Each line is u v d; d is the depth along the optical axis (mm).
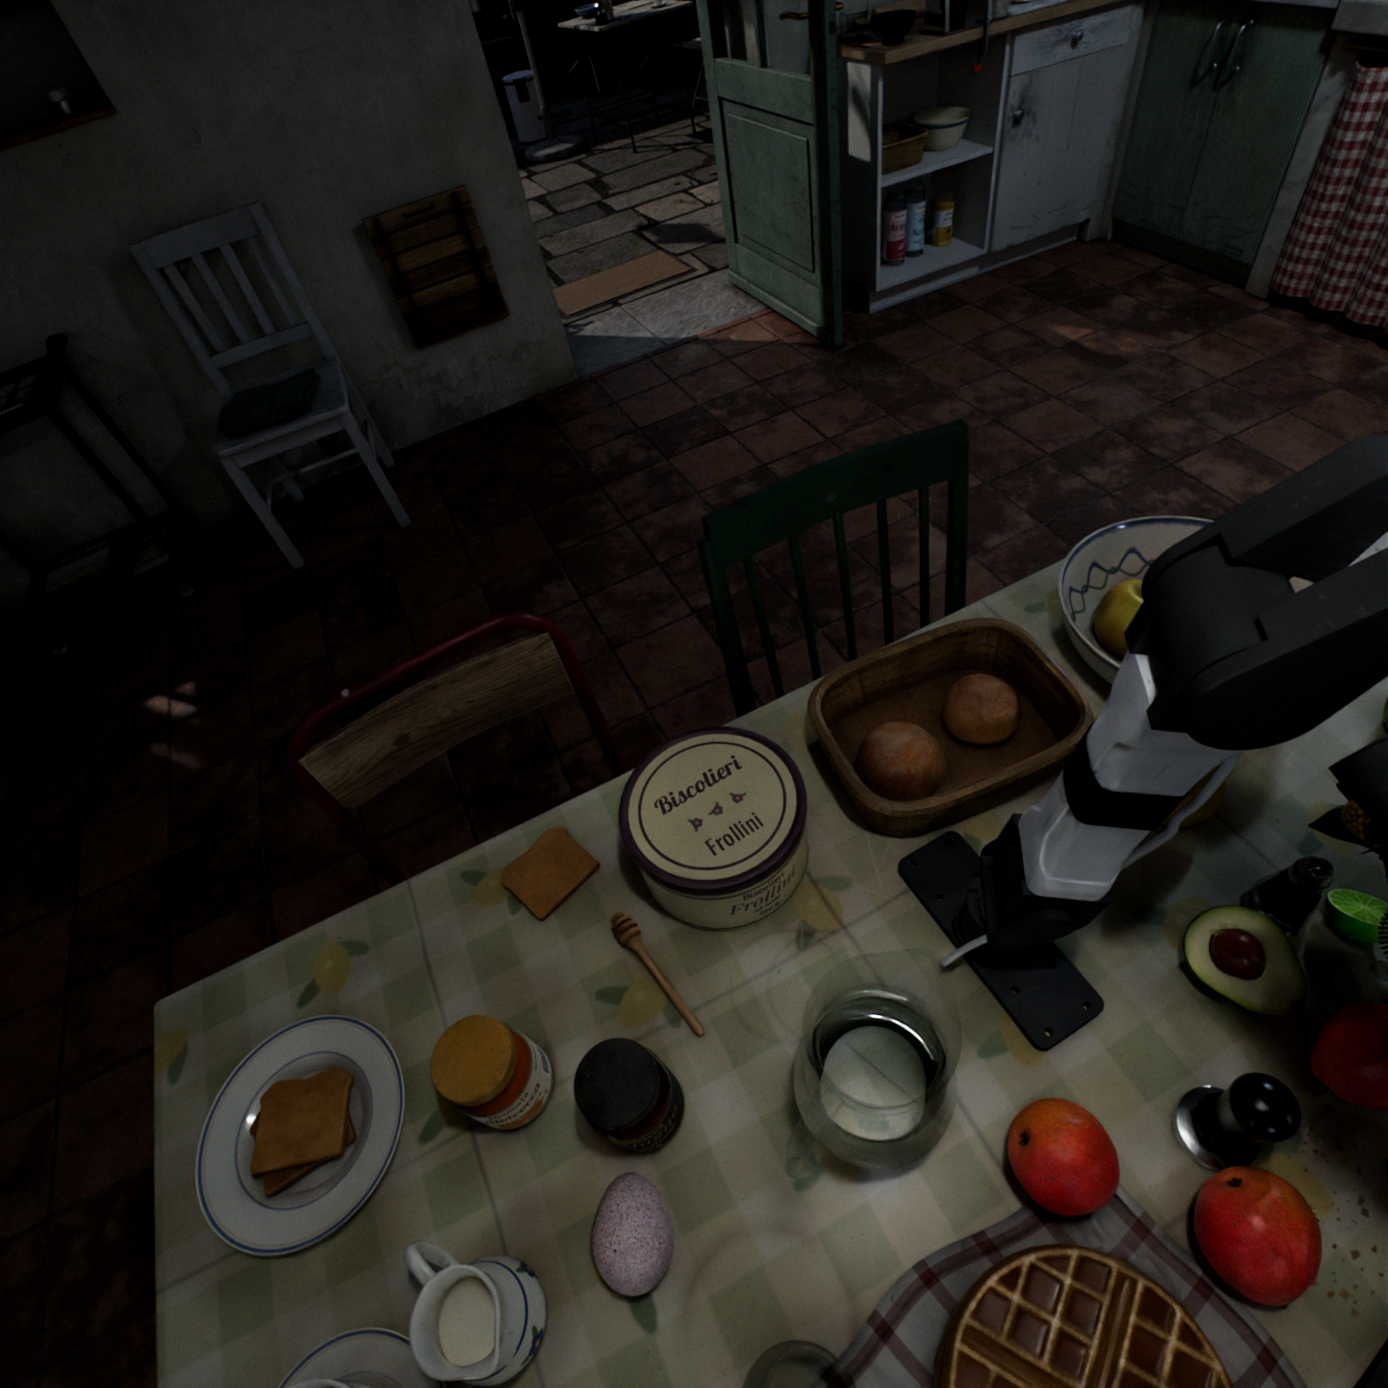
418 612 2269
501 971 702
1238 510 340
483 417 2966
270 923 1672
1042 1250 479
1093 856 479
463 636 901
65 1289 1260
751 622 2024
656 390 2884
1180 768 393
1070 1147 485
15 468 2371
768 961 670
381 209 2357
